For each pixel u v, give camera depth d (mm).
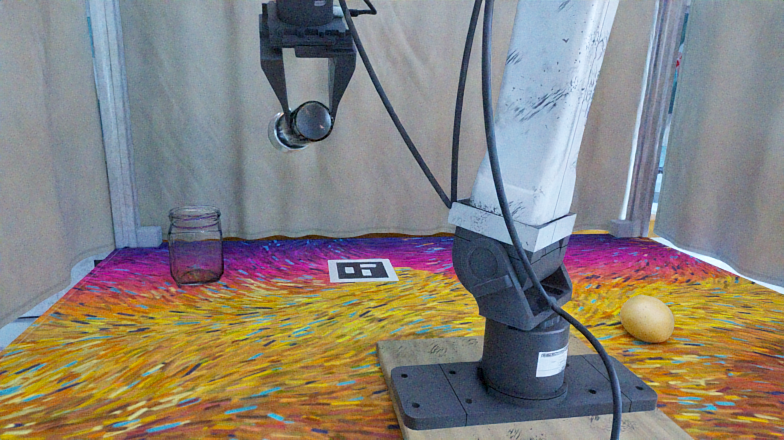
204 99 778
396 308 590
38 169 565
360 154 843
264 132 810
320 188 856
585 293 654
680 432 369
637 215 914
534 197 341
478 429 364
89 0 684
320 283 658
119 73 712
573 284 684
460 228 379
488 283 357
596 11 310
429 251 805
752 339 543
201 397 410
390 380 416
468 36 334
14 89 527
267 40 529
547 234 354
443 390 392
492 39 839
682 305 626
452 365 428
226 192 828
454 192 370
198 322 539
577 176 919
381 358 458
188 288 628
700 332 555
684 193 856
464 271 374
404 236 974
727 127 784
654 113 870
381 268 720
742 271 740
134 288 623
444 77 843
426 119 849
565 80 321
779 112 684
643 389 403
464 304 607
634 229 921
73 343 489
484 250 362
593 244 873
